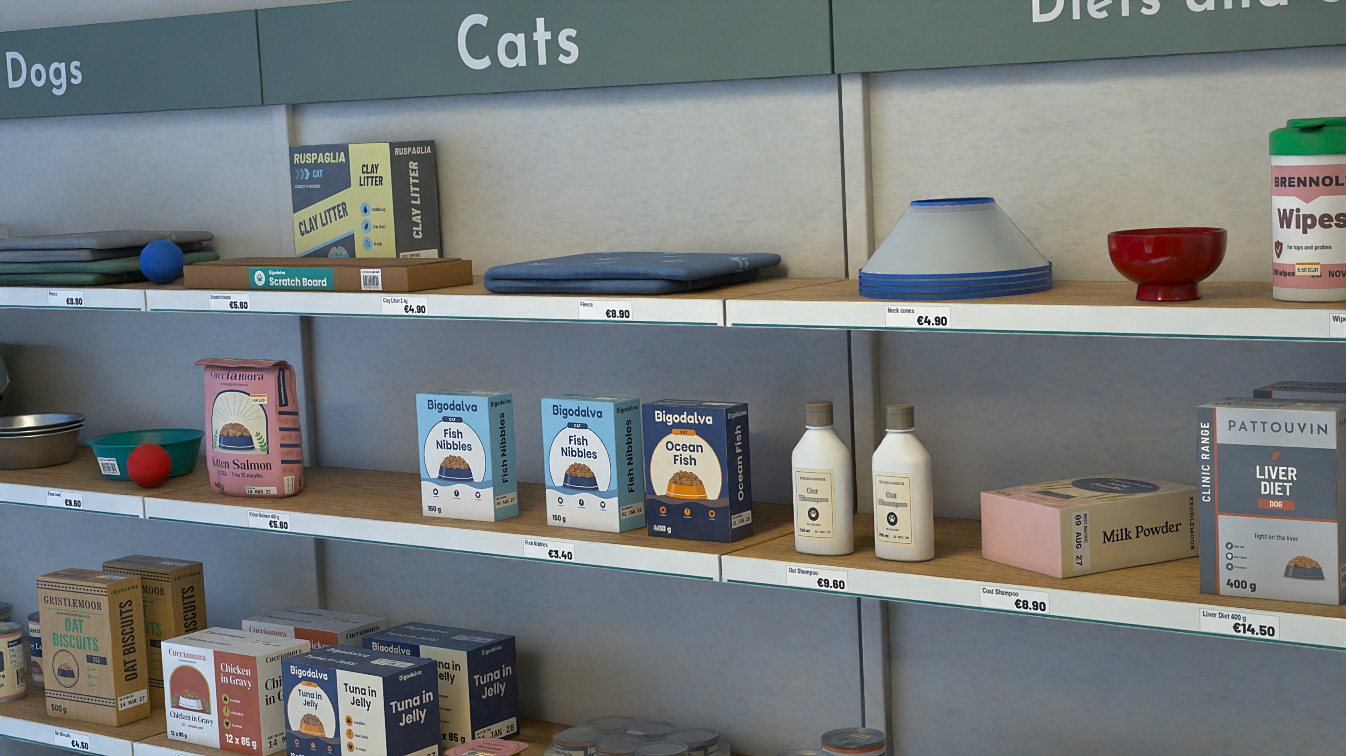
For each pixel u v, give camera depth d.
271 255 3.405
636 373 3.007
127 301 3.189
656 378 2.988
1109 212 2.564
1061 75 2.580
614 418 2.717
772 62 2.775
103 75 3.534
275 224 3.391
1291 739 2.509
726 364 2.915
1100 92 2.553
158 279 3.242
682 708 3.029
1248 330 2.186
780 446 2.879
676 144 2.921
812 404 2.531
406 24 3.135
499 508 2.855
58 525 3.795
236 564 3.537
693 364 2.948
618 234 2.997
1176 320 2.230
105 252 3.305
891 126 2.723
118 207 3.604
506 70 3.036
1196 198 2.499
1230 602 2.224
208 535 3.569
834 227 2.790
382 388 3.297
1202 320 2.214
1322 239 2.198
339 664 2.981
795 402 2.857
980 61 2.602
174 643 3.151
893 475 2.480
